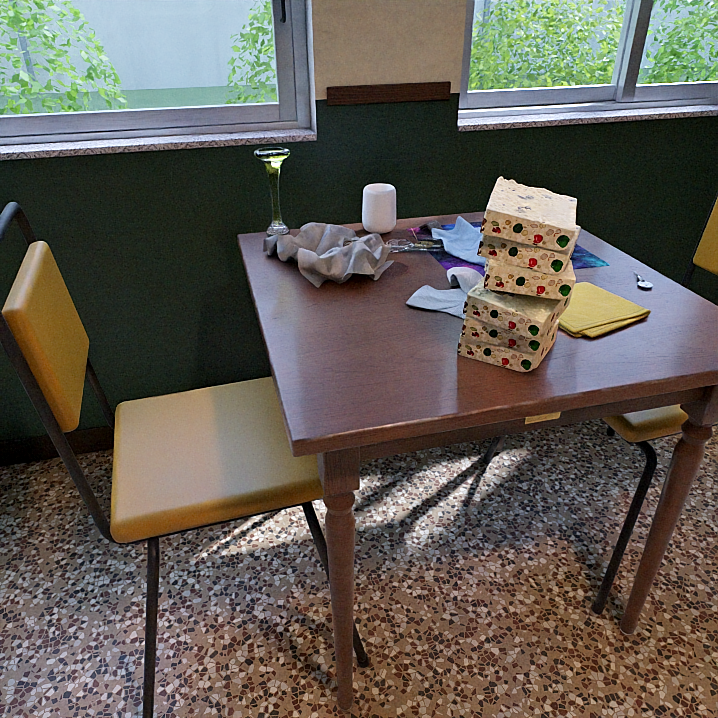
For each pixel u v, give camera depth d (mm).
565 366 910
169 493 1086
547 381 875
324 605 1423
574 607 1412
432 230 1404
